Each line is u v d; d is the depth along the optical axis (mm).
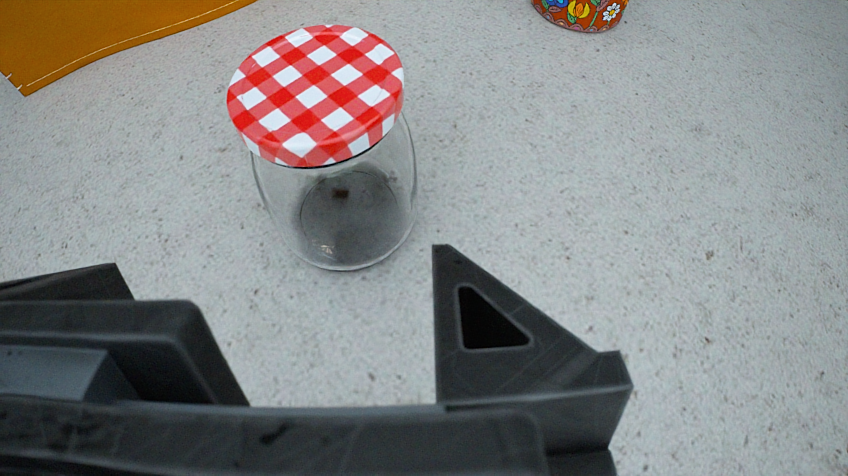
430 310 225
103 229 243
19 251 235
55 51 290
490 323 91
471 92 294
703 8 360
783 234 249
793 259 240
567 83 301
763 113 298
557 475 76
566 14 316
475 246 242
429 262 237
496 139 276
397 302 227
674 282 233
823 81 325
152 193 255
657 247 243
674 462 190
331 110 154
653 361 213
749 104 302
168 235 242
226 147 271
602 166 268
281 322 221
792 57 337
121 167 265
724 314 224
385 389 207
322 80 161
